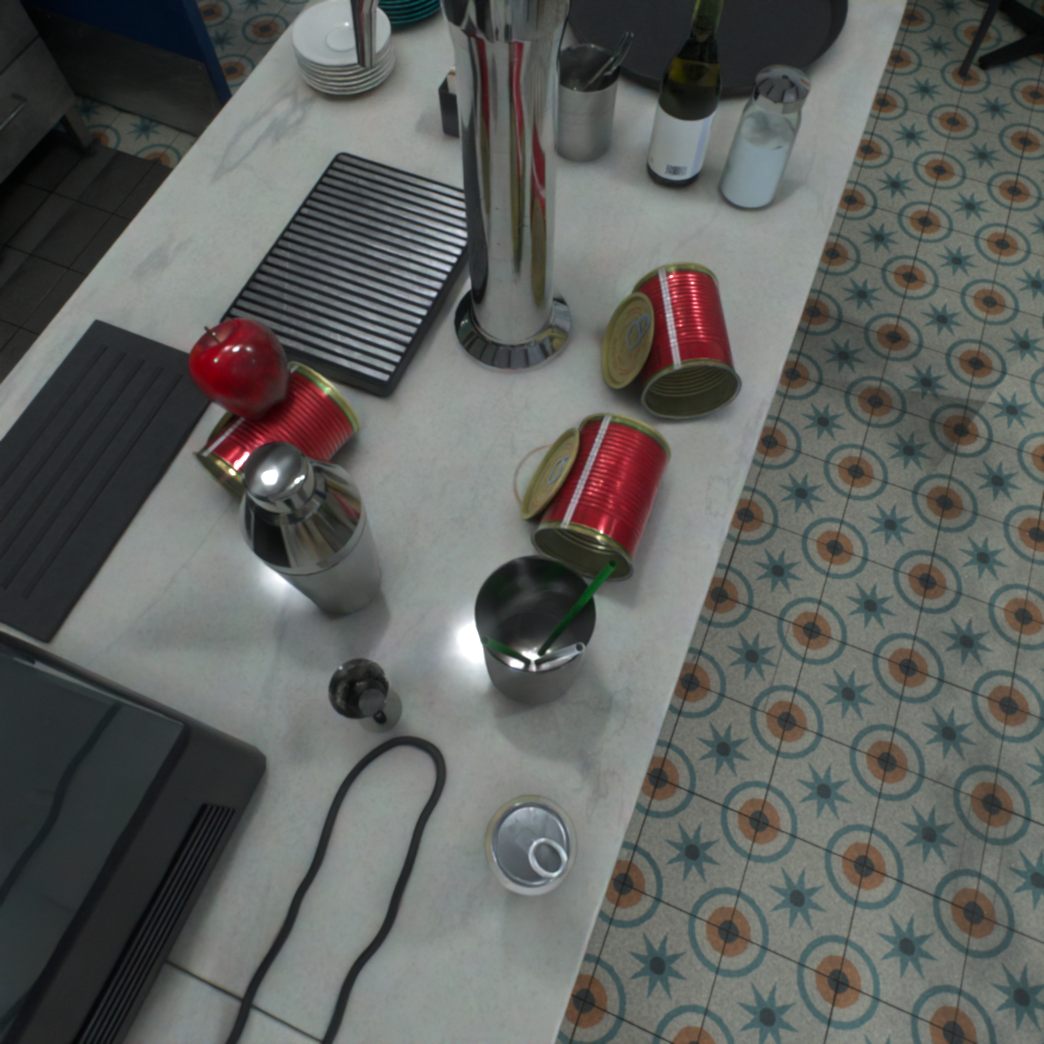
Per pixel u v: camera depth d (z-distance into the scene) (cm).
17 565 68.2
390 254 82.5
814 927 139.2
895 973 136.3
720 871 142.8
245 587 68.2
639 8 98.2
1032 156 213.7
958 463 176.1
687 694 155.7
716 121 90.8
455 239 81.1
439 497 71.6
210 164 88.3
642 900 141.0
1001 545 168.2
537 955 56.9
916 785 148.7
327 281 79.0
